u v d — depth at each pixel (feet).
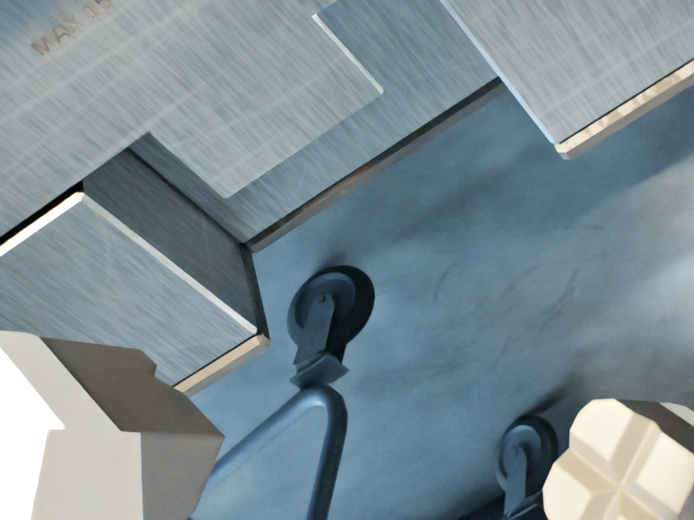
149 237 1.257
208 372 1.388
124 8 1.052
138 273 1.266
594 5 1.150
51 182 1.163
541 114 1.229
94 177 1.223
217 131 1.162
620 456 0.495
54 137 1.129
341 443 4.922
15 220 1.186
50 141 1.131
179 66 1.103
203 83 1.121
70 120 1.120
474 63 1.337
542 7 1.140
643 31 1.183
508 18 1.140
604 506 0.500
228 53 1.105
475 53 1.328
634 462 0.494
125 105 1.120
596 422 0.503
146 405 0.317
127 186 1.276
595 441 0.502
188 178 1.366
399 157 1.408
